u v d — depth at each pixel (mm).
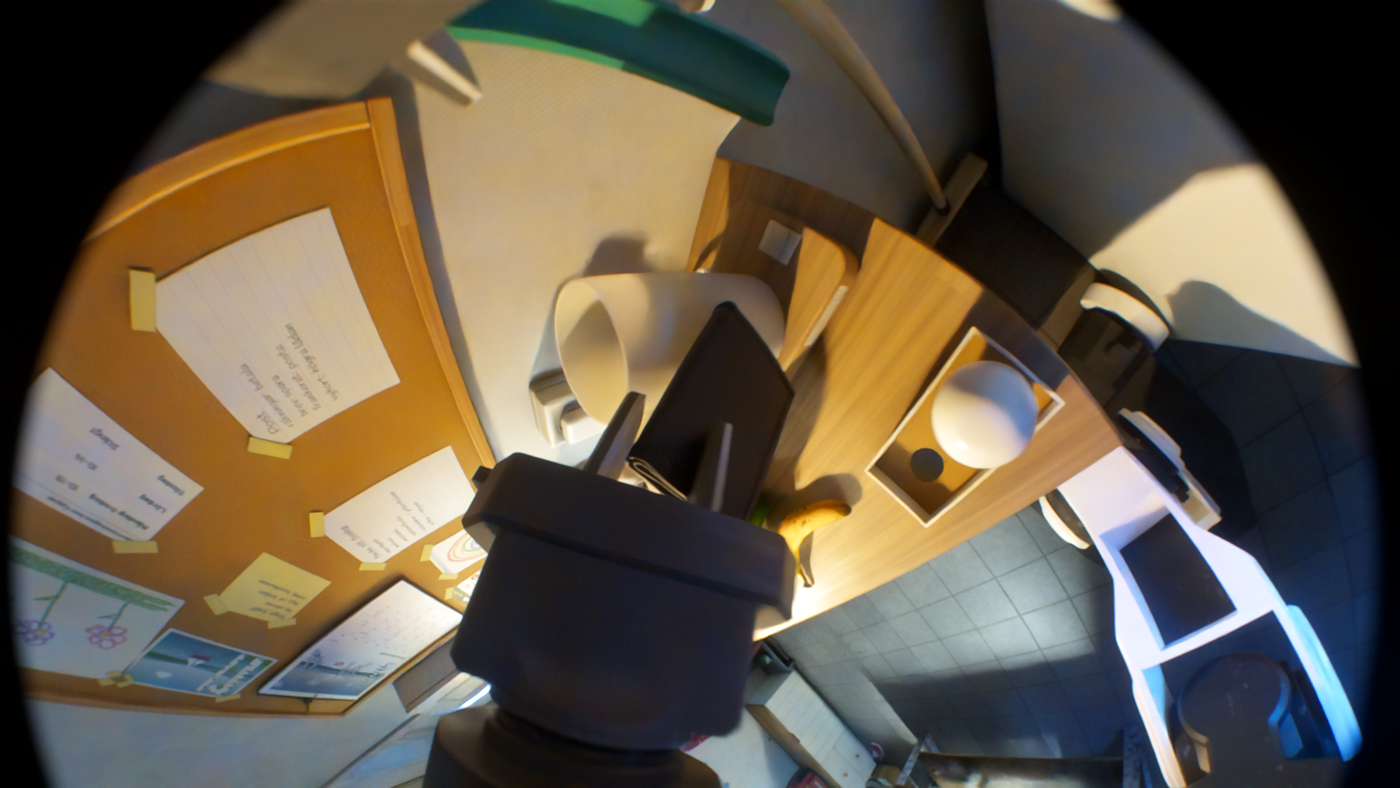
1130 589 161
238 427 79
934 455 210
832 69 99
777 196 164
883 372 207
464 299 162
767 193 166
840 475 297
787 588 94
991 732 1105
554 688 62
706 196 197
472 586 442
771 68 74
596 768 56
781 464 348
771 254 175
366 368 135
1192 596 101
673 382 134
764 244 177
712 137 146
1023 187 208
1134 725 488
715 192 190
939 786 1400
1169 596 127
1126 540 186
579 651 69
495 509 72
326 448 145
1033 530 673
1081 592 598
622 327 135
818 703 2163
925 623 1189
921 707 1446
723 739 2251
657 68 66
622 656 72
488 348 210
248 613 138
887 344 191
